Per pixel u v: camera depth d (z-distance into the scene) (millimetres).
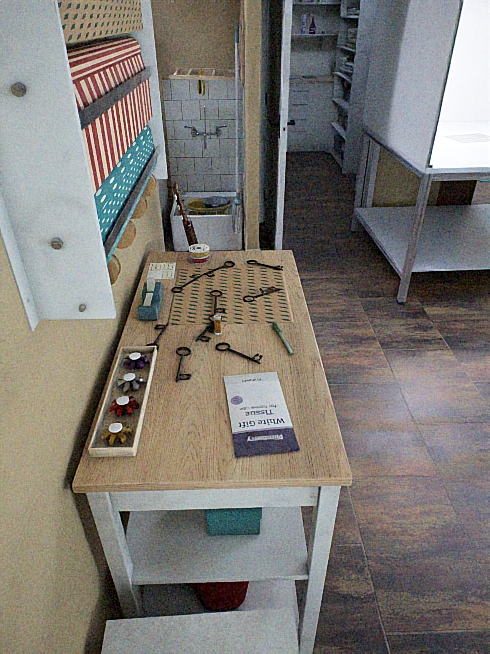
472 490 1917
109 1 885
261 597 1397
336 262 3678
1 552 653
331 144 6493
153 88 1322
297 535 1196
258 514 1144
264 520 1231
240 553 1157
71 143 634
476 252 3267
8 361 684
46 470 812
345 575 1631
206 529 1211
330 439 962
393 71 3018
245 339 1259
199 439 964
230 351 1212
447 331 2874
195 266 1625
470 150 2954
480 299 3191
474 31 3395
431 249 3313
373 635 1473
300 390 1088
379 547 1715
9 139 629
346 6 5611
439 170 2635
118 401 1014
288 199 4930
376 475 1982
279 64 3043
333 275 3496
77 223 697
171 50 3601
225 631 998
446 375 2526
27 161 645
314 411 1030
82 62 766
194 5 3446
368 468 2013
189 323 1325
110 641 984
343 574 1634
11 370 693
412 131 2765
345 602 1556
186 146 3990
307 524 1794
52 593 827
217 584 1270
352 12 5346
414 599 1563
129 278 1484
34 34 563
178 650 969
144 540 1187
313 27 6035
